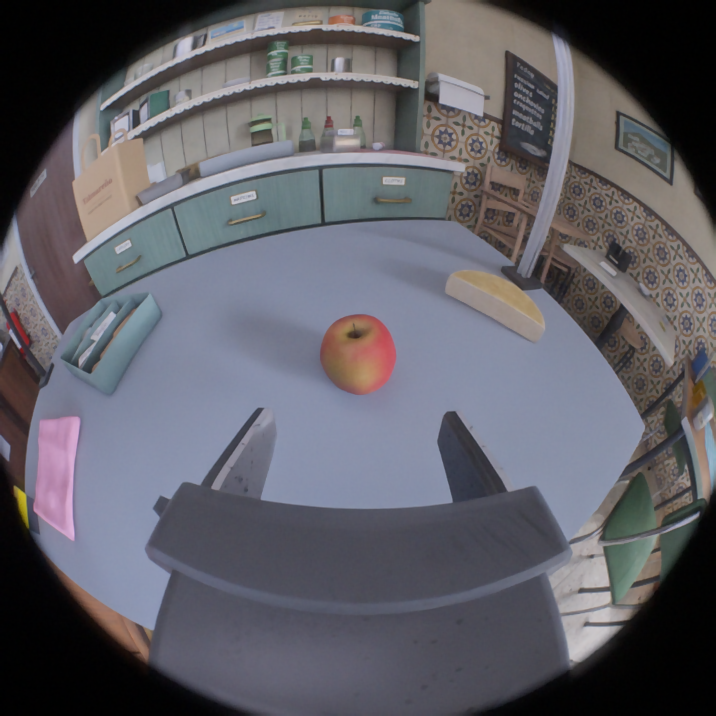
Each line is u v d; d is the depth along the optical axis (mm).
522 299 265
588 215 953
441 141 781
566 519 121
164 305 298
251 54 253
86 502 93
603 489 128
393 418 194
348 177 504
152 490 134
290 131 616
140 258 440
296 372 222
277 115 542
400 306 286
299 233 437
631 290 480
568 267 1116
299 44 272
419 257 371
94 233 312
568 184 986
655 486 491
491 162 885
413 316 275
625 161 381
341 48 329
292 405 200
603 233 892
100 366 166
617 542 185
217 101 362
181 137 445
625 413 178
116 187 266
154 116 252
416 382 217
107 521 94
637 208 508
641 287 484
